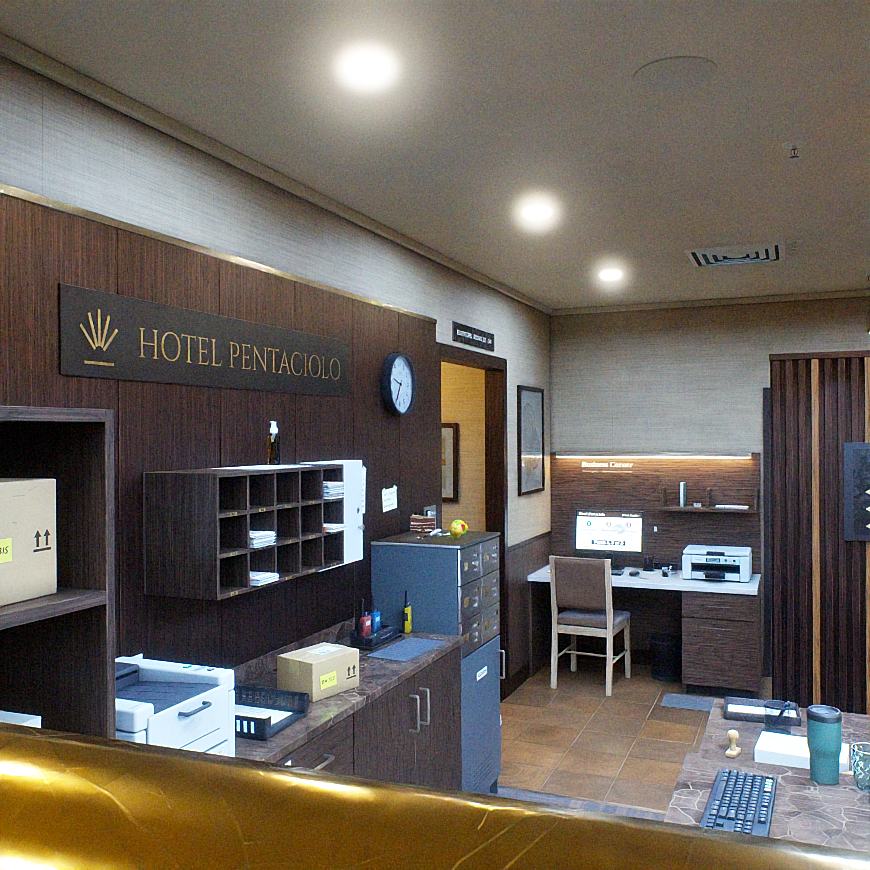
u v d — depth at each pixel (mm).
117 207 2478
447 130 2778
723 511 6135
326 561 3091
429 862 58
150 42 2144
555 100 2534
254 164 3055
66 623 1867
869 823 1900
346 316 3696
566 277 5409
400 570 3835
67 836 66
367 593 3863
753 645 5621
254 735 2447
